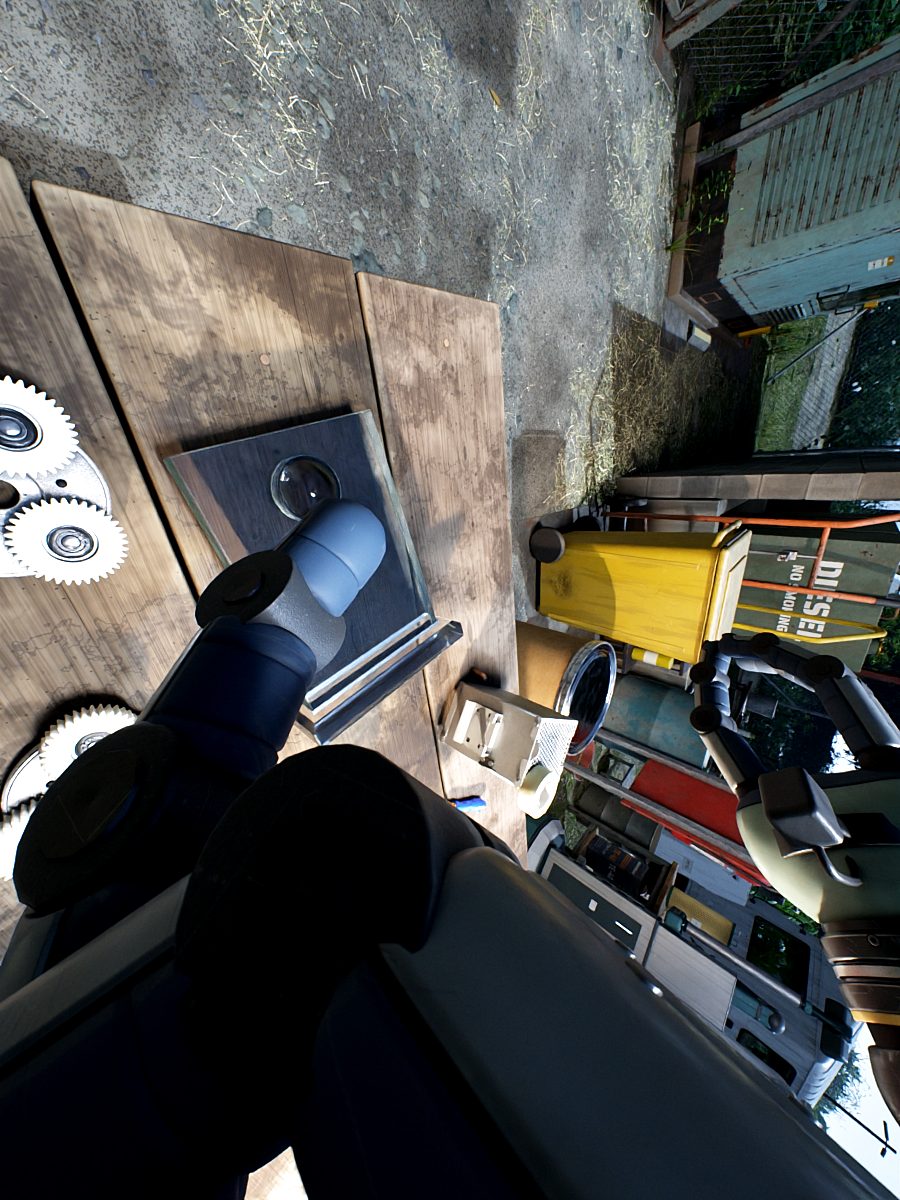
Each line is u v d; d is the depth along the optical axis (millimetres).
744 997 1935
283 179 941
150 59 748
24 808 224
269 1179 463
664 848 5649
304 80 930
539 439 1927
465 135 1275
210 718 52
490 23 1256
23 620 222
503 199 1446
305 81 932
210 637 58
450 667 509
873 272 2519
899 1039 138
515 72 1366
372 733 434
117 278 220
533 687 1281
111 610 249
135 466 243
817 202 2121
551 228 1669
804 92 2044
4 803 223
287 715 60
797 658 223
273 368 287
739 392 4701
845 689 199
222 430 272
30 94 659
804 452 5772
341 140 1015
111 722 239
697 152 2352
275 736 57
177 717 51
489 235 1434
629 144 1958
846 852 166
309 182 982
